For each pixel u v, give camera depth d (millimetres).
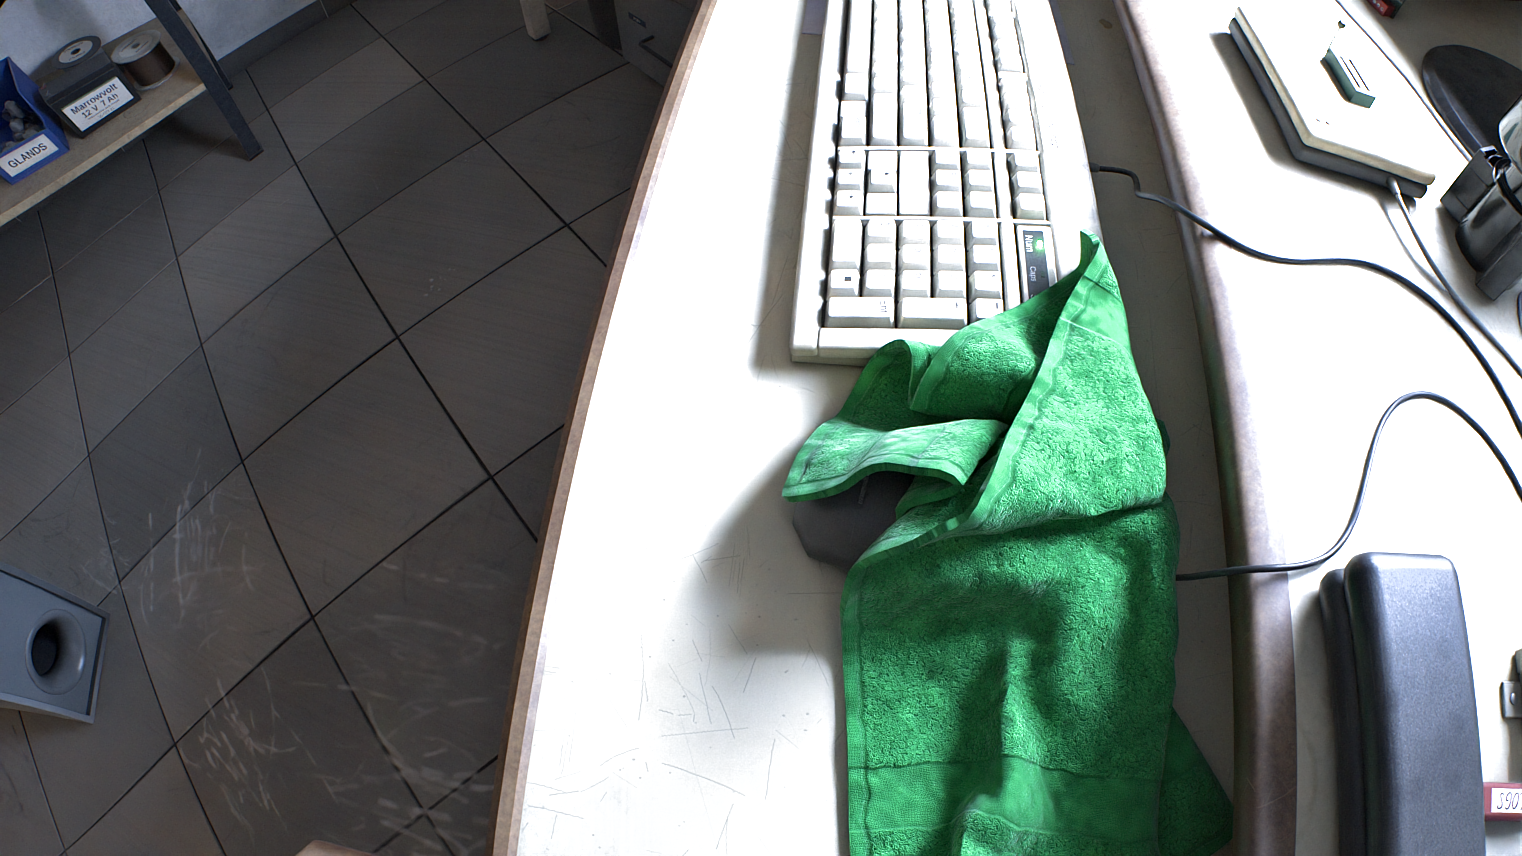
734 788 373
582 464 426
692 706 385
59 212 1409
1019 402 392
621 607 401
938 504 356
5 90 1122
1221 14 466
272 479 1145
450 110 1435
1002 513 337
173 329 1258
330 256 1301
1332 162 395
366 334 1236
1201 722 385
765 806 370
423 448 1164
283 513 1125
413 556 1105
